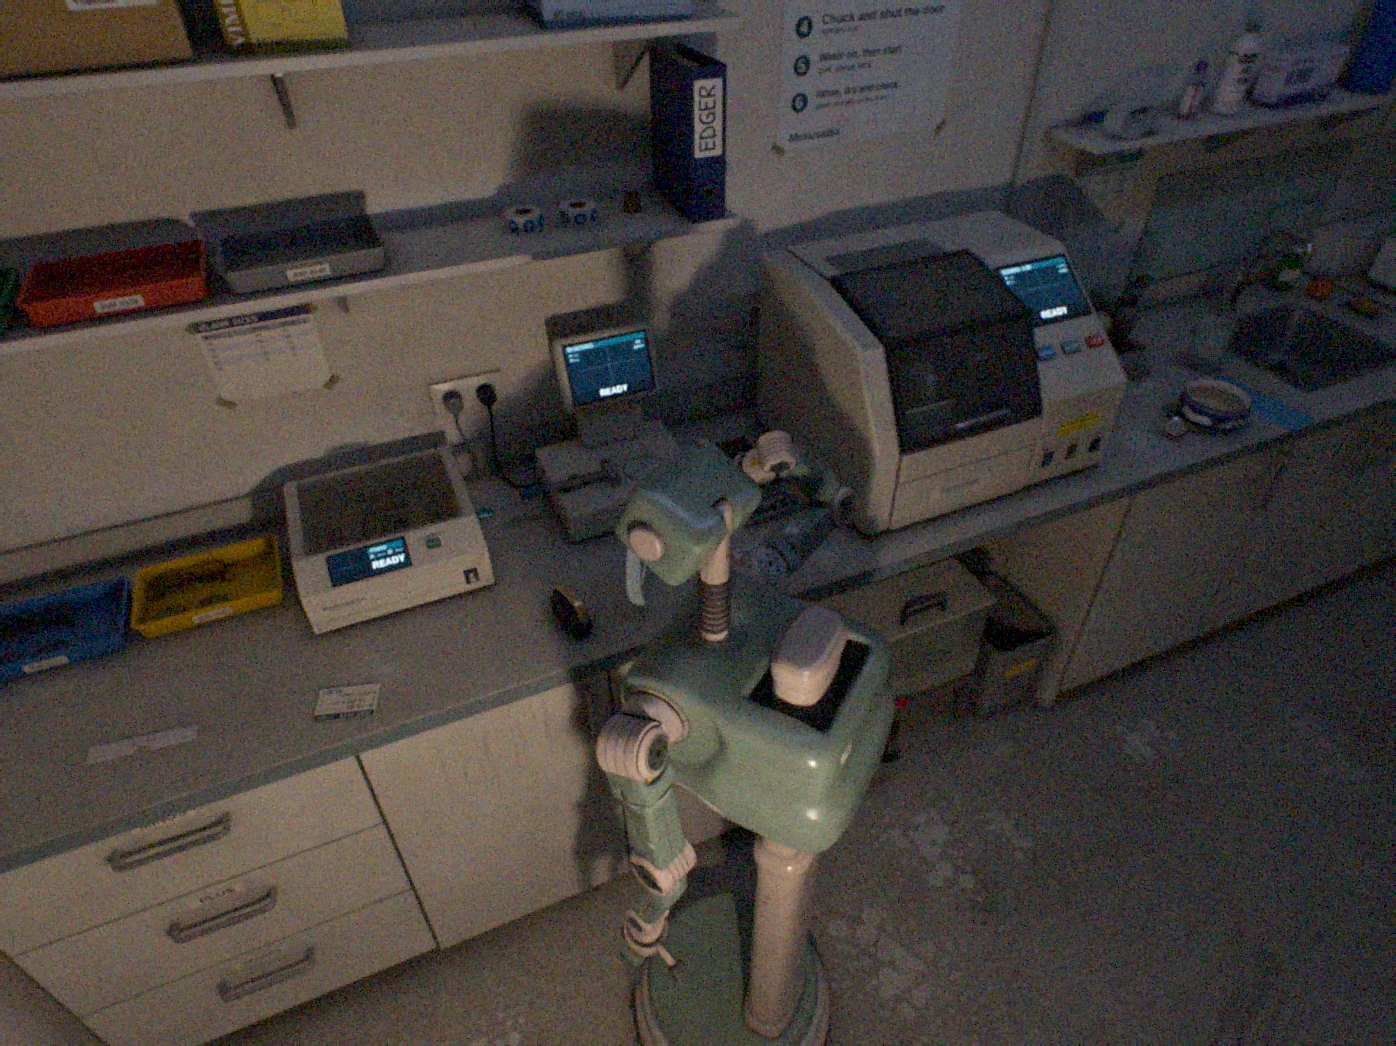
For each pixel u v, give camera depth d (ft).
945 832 7.325
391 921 5.819
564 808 5.879
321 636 5.140
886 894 6.916
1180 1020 6.181
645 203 5.500
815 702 3.579
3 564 5.356
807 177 6.146
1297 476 7.463
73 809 4.255
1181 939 6.623
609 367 5.821
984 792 7.628
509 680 4.867
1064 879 7.001
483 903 6.147
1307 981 6.380
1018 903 6.851
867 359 5.219
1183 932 6.664
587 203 5.231
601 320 6.136
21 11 3.507
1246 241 8.506
